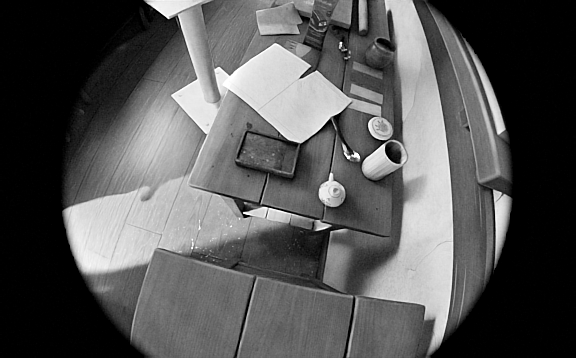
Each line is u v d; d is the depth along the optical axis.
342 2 0.791
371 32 0.794
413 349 0.295
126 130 1.277
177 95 1.402
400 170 0.612
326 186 0.487
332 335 0.294
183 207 1.167
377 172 0.504
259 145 0.523
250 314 0.291
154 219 1.120
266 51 0.658
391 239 0.568
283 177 0.521
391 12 0.938
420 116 0.564
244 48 1.658
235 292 0.299
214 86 1.290
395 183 0.623
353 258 0.774
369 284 0.611
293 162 0.528
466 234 0.317
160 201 1.159
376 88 0.674
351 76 0.676
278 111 0.577
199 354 0.261
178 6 0.682
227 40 1.671
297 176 0.527
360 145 0.585
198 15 0.839
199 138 1.326
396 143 0.473
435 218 0.422
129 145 1.245
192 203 1.181
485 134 0.149
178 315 0.276
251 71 0.619
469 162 0.347
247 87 0.594
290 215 1.033
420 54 0.615
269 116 0.571
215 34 1.683
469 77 0.173
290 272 1.125
